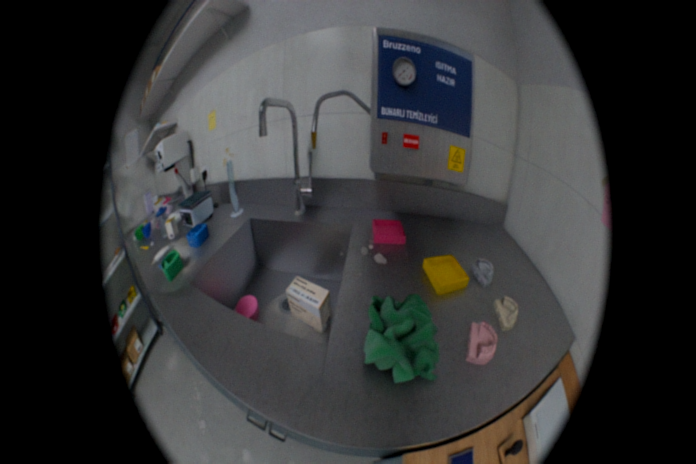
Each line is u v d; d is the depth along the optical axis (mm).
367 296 346
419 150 359
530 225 416
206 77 482
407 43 265
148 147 464
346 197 674
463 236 541
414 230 565
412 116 332
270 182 682
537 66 187
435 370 214
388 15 392
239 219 604
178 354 669
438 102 308
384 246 489
